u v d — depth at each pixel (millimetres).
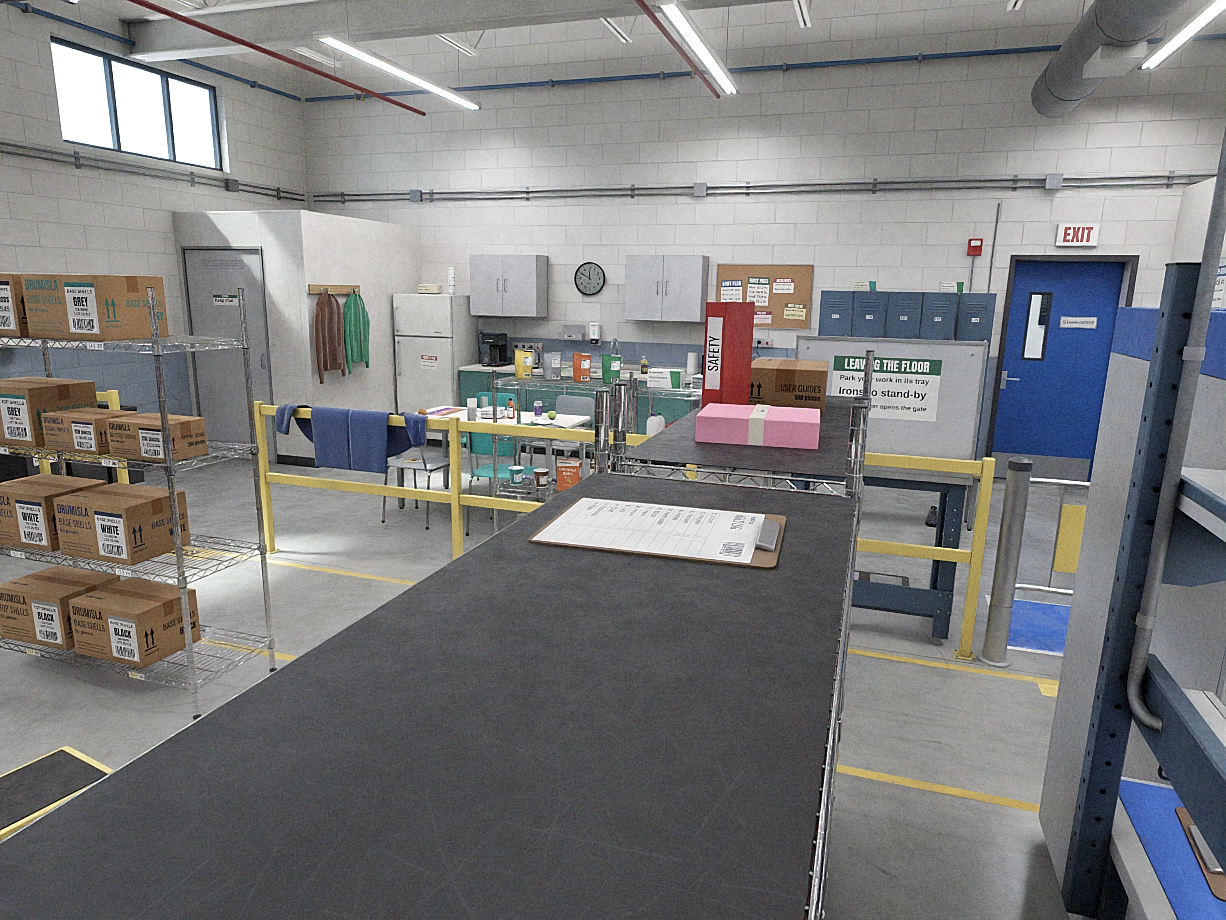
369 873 432
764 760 543
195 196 7819
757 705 615
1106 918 1390
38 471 6095
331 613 4268
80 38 6591
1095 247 6871
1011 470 3637
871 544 3929
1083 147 6751
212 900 411
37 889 416
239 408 7804
